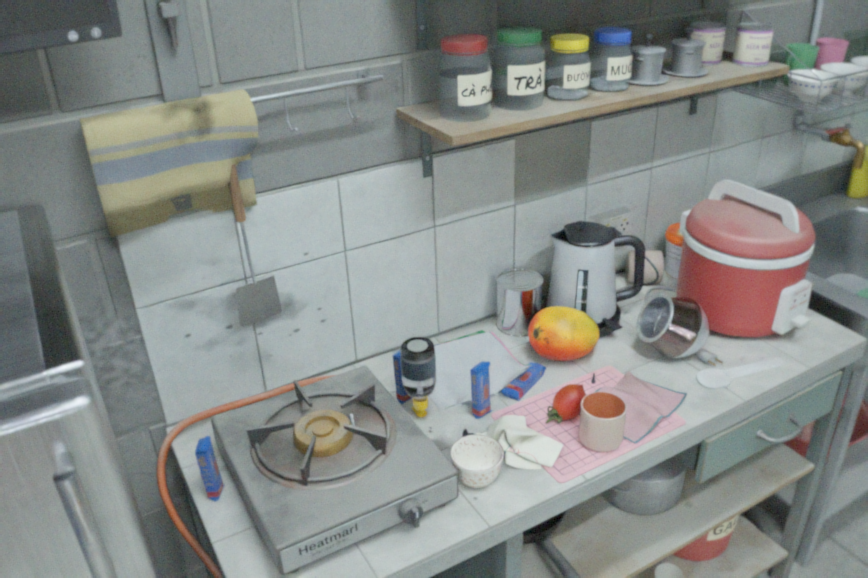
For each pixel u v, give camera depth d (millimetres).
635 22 1625
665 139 1806
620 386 1486
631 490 1628
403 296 1602
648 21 1643
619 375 1537
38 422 698
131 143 1113
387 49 1359
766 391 1482
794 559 2081
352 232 1472
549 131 1621
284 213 1382
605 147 1717
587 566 1563
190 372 1420
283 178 1361
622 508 1686
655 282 1736
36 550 751
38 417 698
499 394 1501
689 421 1409
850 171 2267
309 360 1548
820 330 1658
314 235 1433
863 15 2015
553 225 1736
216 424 1325
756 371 1529
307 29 1270
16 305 867
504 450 1314
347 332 1567
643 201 1857
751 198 1596
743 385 1497
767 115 1965
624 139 1737
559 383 1526
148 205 1170
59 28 974
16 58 1068
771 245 1510
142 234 1264
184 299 1352
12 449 694
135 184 1147
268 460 1236
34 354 776
